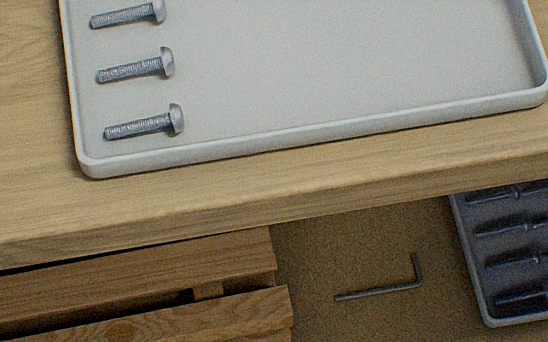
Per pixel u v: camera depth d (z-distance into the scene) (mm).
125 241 520
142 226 510
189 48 540
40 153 519
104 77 527
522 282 958
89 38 544
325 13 548
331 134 511
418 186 524
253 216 521
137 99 528
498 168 523
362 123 507
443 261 971
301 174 512
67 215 504
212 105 525
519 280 959
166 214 505
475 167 518
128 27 546
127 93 529
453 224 987
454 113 514
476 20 545
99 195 508
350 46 539
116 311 926
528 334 940
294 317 949
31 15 554
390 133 521
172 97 528
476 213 988
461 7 549
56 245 511
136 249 980
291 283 964
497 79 530
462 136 519
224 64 536
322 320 948
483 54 536
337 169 513
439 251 975
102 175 506
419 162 514
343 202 525
